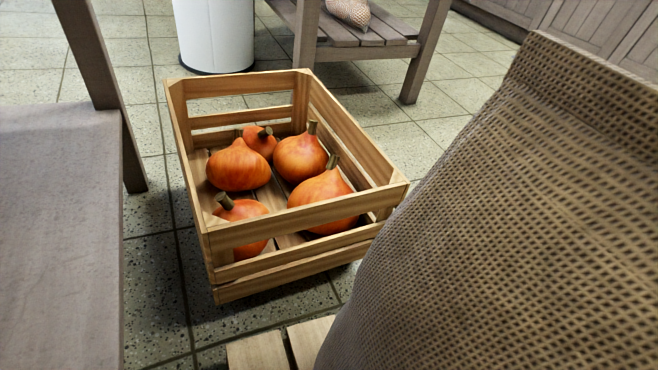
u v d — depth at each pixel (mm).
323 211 506
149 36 1554
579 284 134
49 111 659
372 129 1211
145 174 859
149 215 807
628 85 139
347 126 694
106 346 369
